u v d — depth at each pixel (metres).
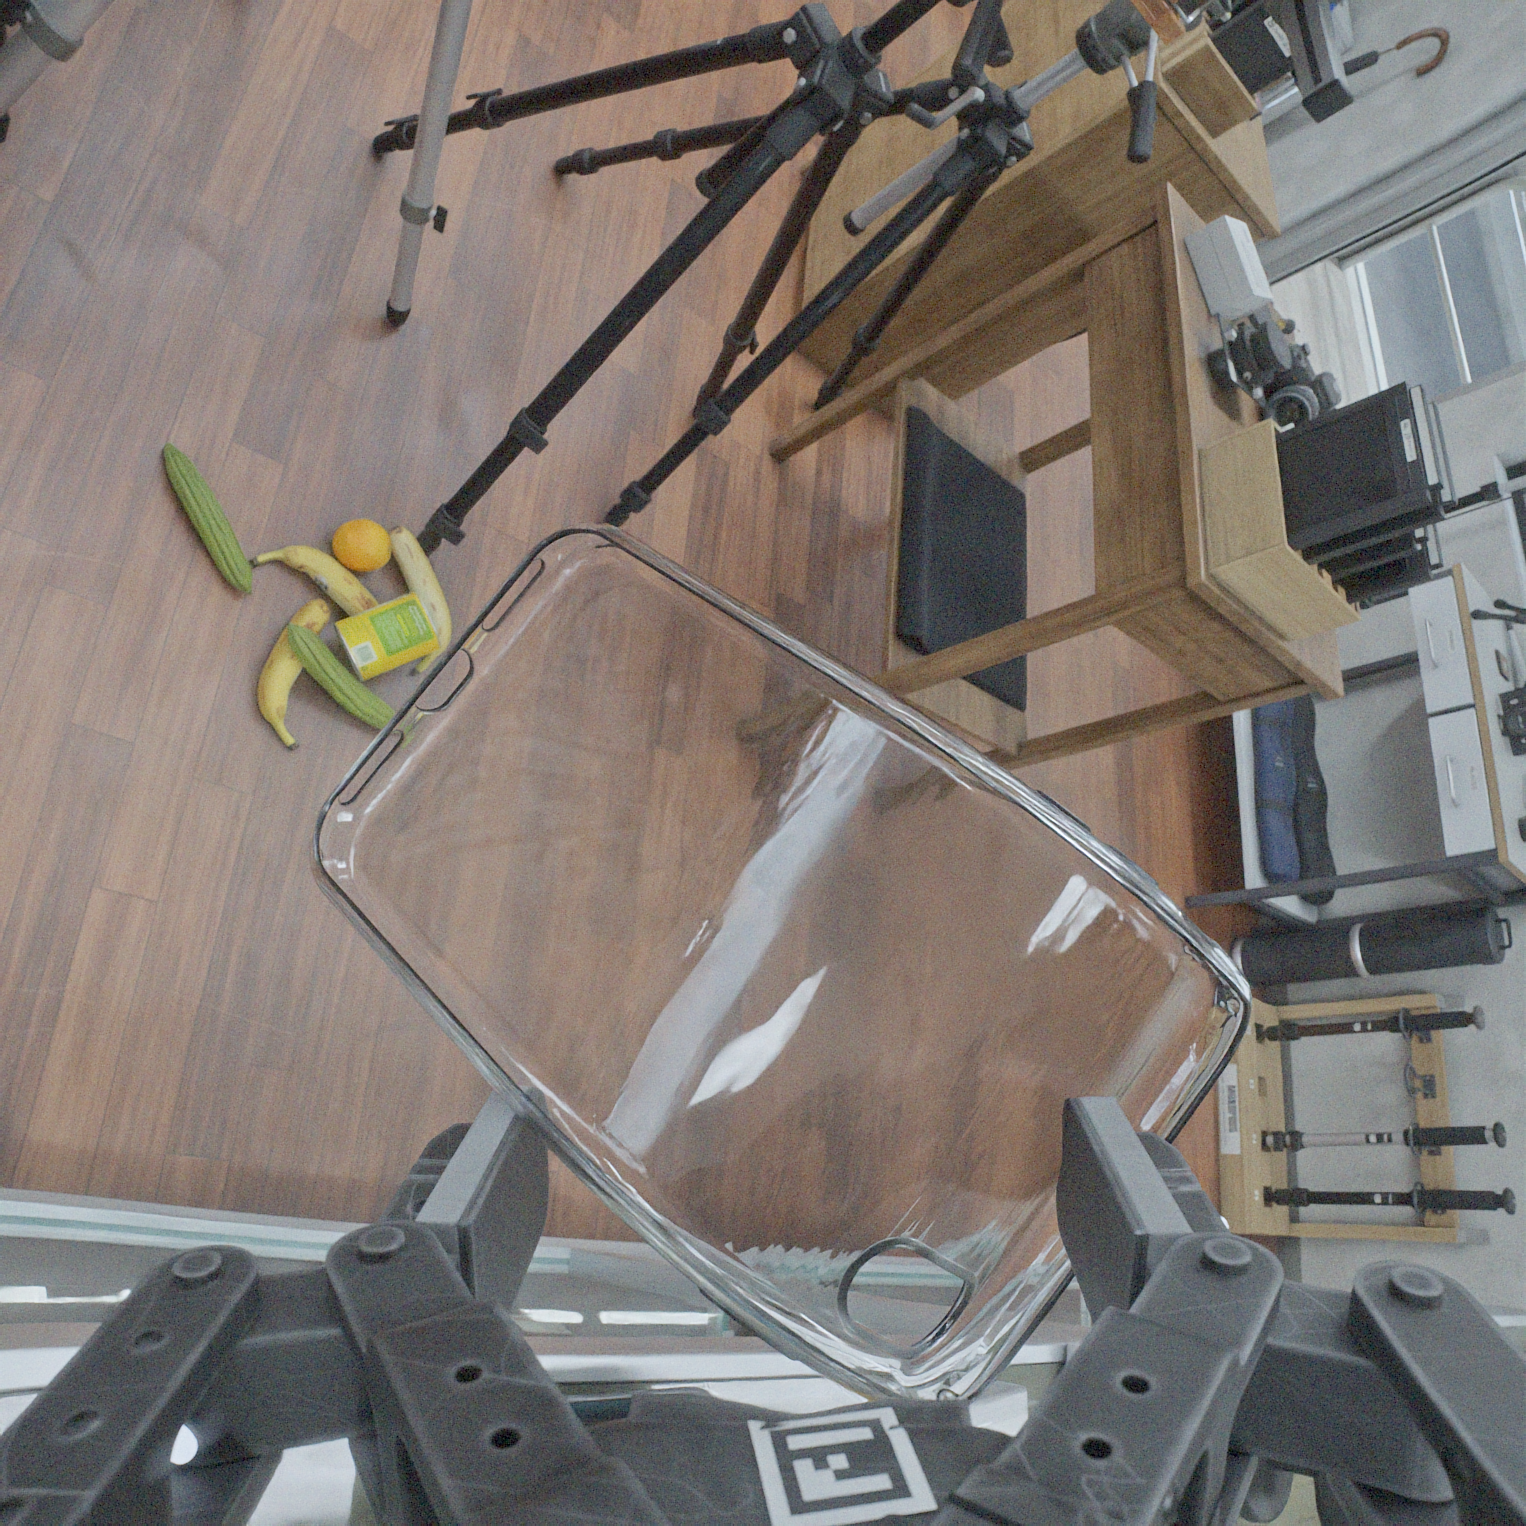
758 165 1.167
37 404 1.185
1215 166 1.644
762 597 1.907
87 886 1.125
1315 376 1.454
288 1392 0.113
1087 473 2.824
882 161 2.029
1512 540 2.715
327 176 1.500
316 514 1.389
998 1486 0.079
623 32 1.990
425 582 1.430
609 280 1.825
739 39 1.184
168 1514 0.097
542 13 1.857
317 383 1.427
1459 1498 0.093
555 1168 1.414
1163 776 2.743
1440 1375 0.099
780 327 2.104
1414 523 1.120
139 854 1.167
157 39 1.371
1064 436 1.908
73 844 1.125
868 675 2.055
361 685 1.339
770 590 1.925
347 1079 1.264
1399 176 3.337
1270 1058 2.678
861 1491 0.088
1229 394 1.400
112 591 1.203
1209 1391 0.091
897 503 1.693
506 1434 0.088
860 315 2.022
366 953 1.311
